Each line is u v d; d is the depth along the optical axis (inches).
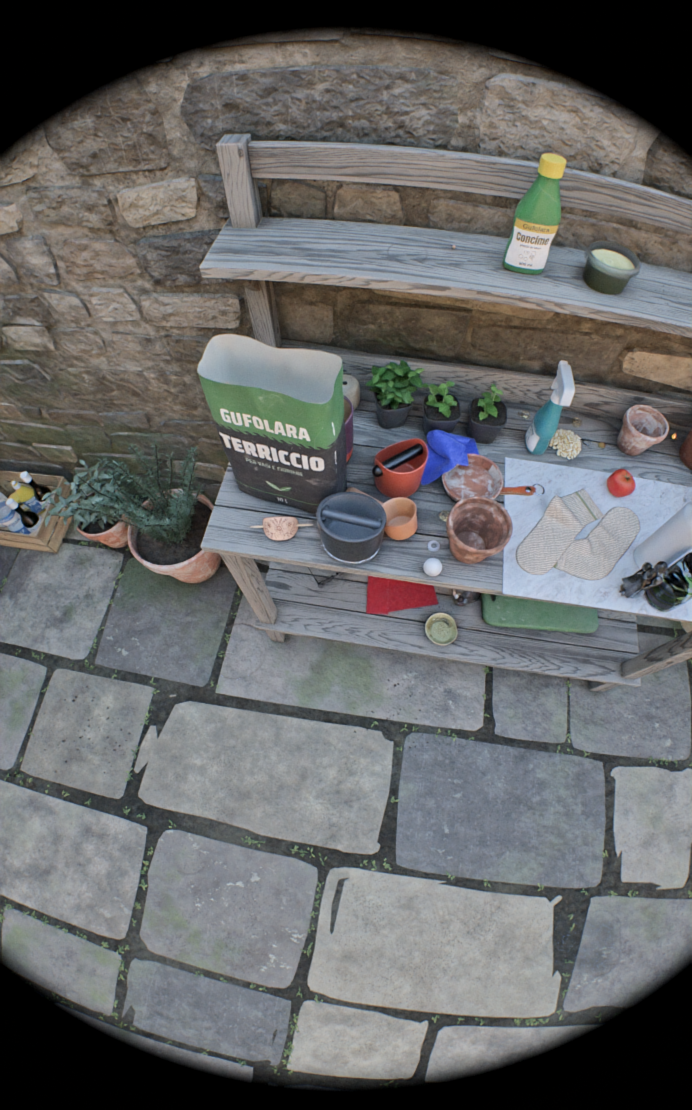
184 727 64.91
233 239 32.62
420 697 66.35
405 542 39.69
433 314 40.55
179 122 28.76
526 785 60.94
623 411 44.40
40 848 57.52
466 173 28.03
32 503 77.57
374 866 57.14
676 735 62.96
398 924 54.07
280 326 44.49
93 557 76.71
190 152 30.84
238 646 69.92
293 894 55.73
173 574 65.26
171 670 68.45
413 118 26.81
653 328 29.18
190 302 43.21
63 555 76.96
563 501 41.03
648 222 27.99
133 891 55.63
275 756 63.19
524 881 55.80
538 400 45.46
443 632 60.27
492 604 61.25
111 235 37.85
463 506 37.22
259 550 39.54
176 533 65.34
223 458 66.81
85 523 70.82
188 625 71.42
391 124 27.40
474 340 42.51
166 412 59.96
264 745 63.82
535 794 60.40
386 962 52.13
